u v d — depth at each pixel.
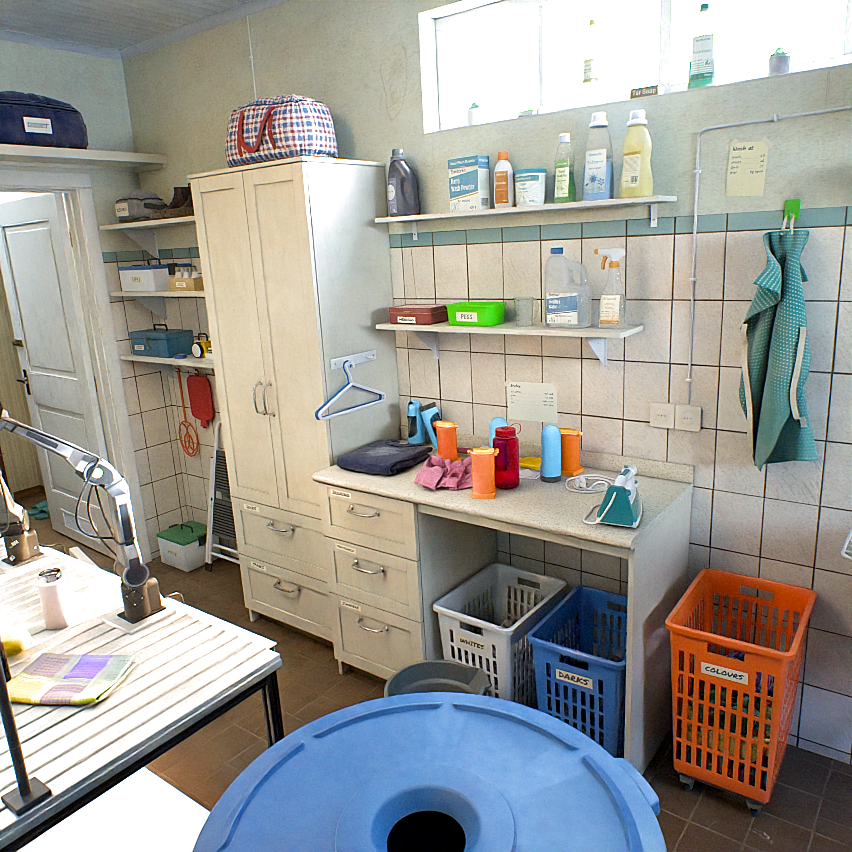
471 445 2.892
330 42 2.866
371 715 1.324
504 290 2.655
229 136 2.838
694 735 2.127
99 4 2.963
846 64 1.880
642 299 2.354
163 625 1.805
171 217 3.349
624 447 2.515
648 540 2.097
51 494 4.557
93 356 3.847
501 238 2.613
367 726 1.302
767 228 2.084
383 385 2.989
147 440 4.047
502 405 2.781
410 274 2.898
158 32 3.385
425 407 2.868
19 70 3.305
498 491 2.406
